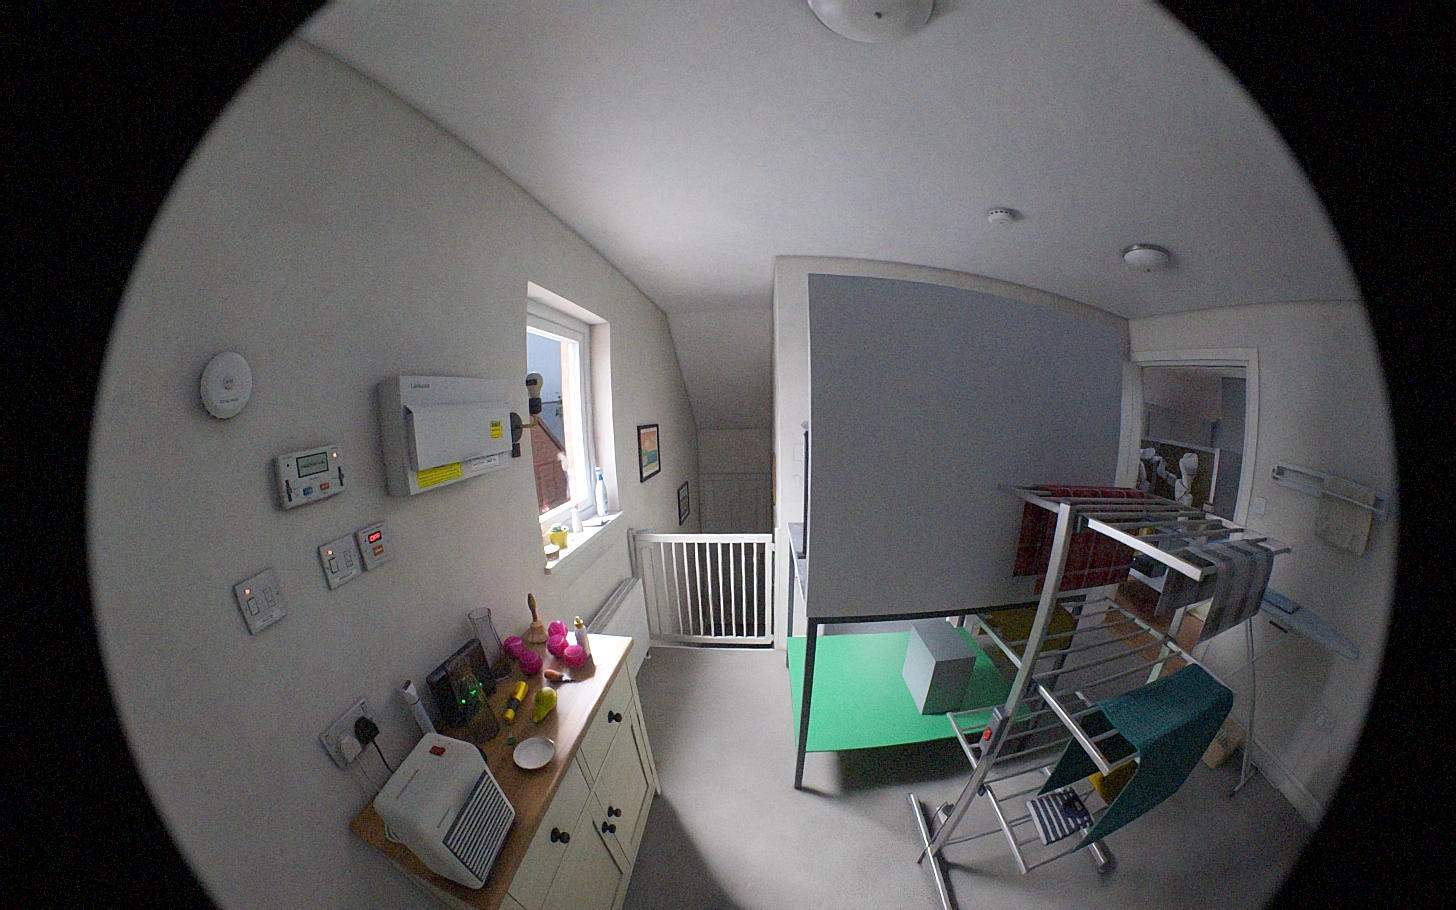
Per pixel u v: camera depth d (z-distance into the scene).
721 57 0.472
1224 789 0.495
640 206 1.203
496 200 0.797
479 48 0.271
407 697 0.574
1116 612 2.248
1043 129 0.491
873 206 1.197
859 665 1.846
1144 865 0.489
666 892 0.887
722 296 2.568
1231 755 0.611
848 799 1.275
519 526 1.164
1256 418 0.750
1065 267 1.301
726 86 0.579
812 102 0.633
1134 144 0.346
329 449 0.437
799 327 1.906
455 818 0.340
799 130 0.765
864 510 1.024
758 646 4.670
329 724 0.379
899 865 0.936
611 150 0.810
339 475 0.463
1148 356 1.539
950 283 1.770
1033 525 0.950
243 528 0.263
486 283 0.867
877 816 1.171
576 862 0.613
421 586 0.715
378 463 0.587
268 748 0.224
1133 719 0.467
